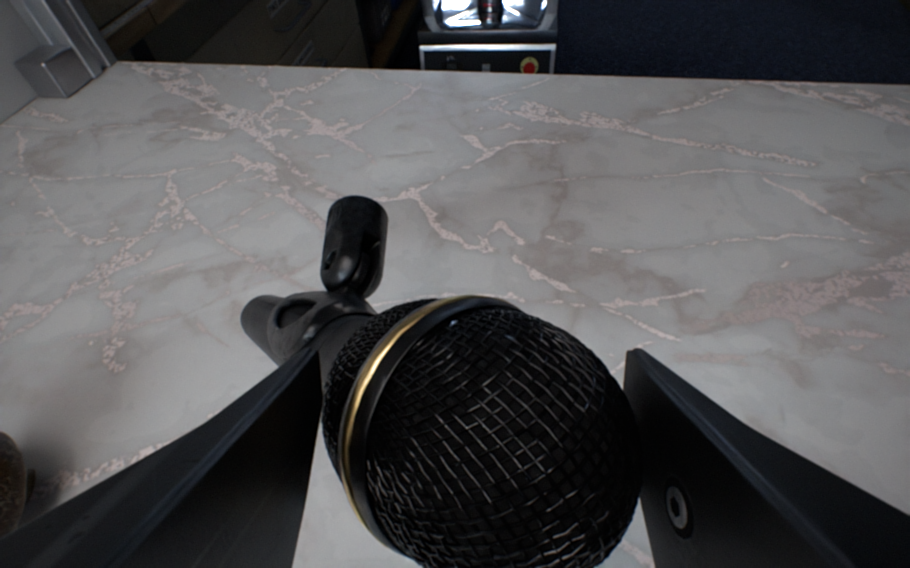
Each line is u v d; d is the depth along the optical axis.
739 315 0.267
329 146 0.398
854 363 0.244
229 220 0.347
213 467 0.057
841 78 1.862
